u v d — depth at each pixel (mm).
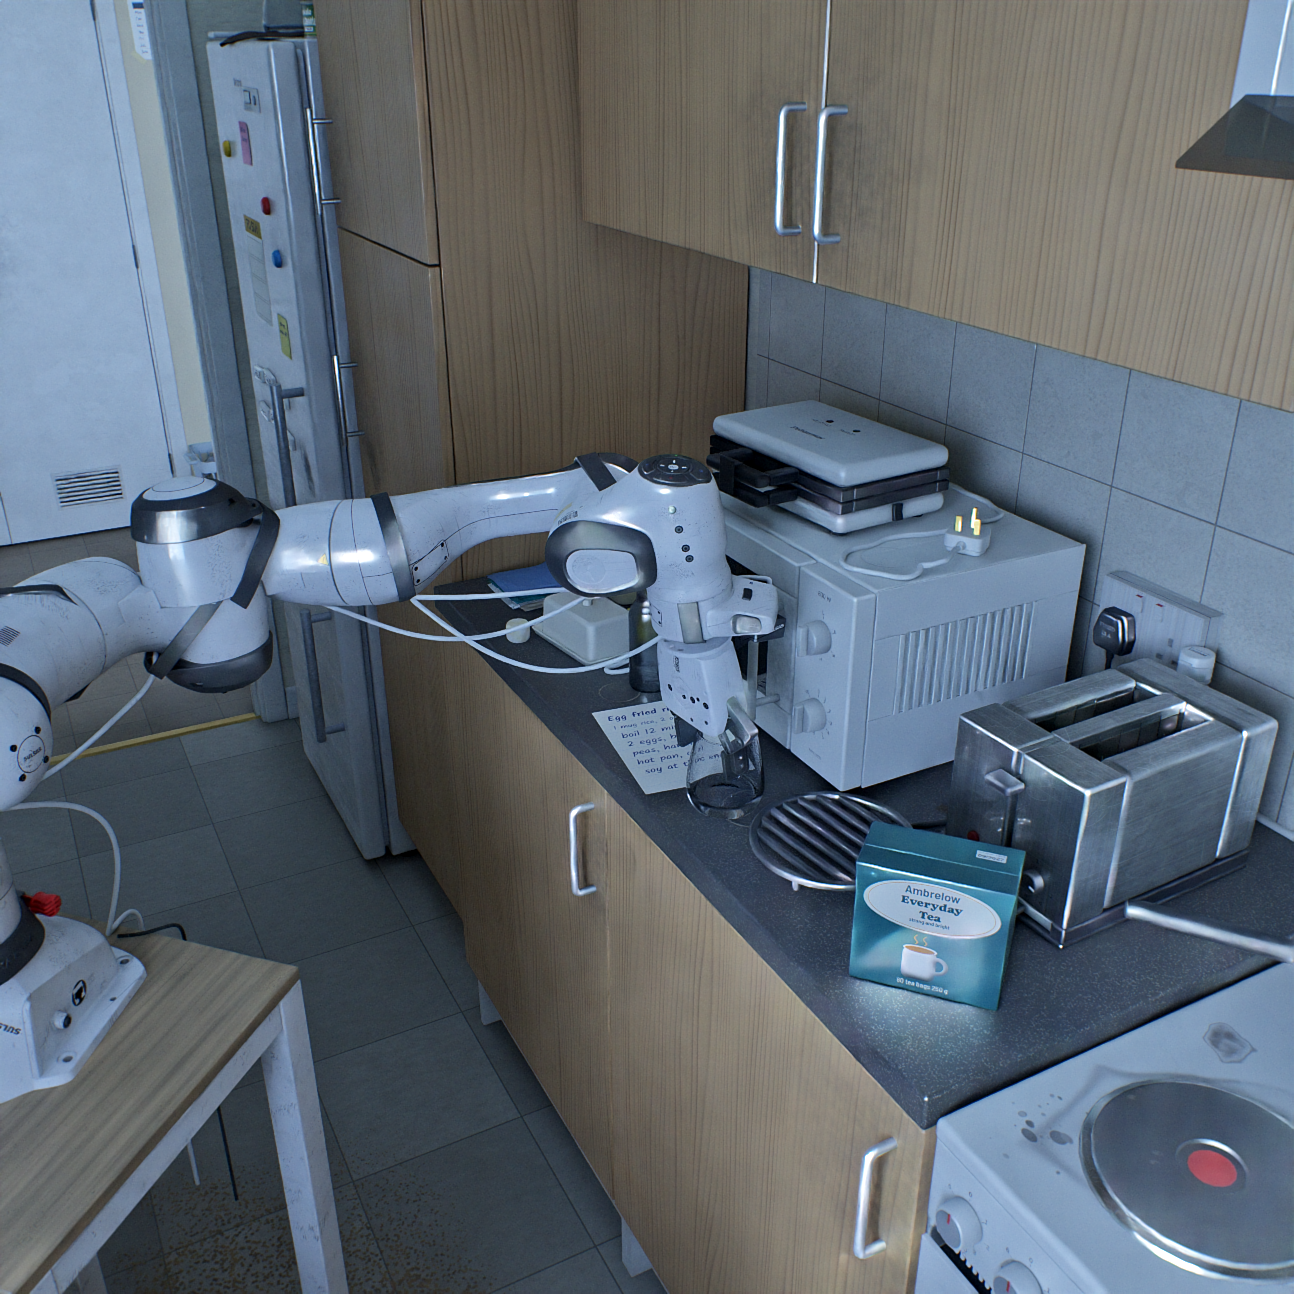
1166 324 1020
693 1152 1553
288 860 2923
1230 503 1382
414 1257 1973
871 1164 1112
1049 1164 1009
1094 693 1311
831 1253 1278
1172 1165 997
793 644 1481
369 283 2149
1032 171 1112
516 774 1869
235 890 2821
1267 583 1362
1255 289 944
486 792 2025
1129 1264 927
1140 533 1502
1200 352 997
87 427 4692
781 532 1524
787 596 1470
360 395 2350
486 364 1962
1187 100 962
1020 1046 1110
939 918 1131
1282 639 1359
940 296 1250
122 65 4293
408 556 1281
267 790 3194
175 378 4759
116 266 4532
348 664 2640
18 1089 1109
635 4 1652
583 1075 1880
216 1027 1187
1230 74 926
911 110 1232
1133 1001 1161
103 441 4737
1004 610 1469
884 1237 1174
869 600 1360
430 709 2367
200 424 4876
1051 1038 1119
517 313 1954
